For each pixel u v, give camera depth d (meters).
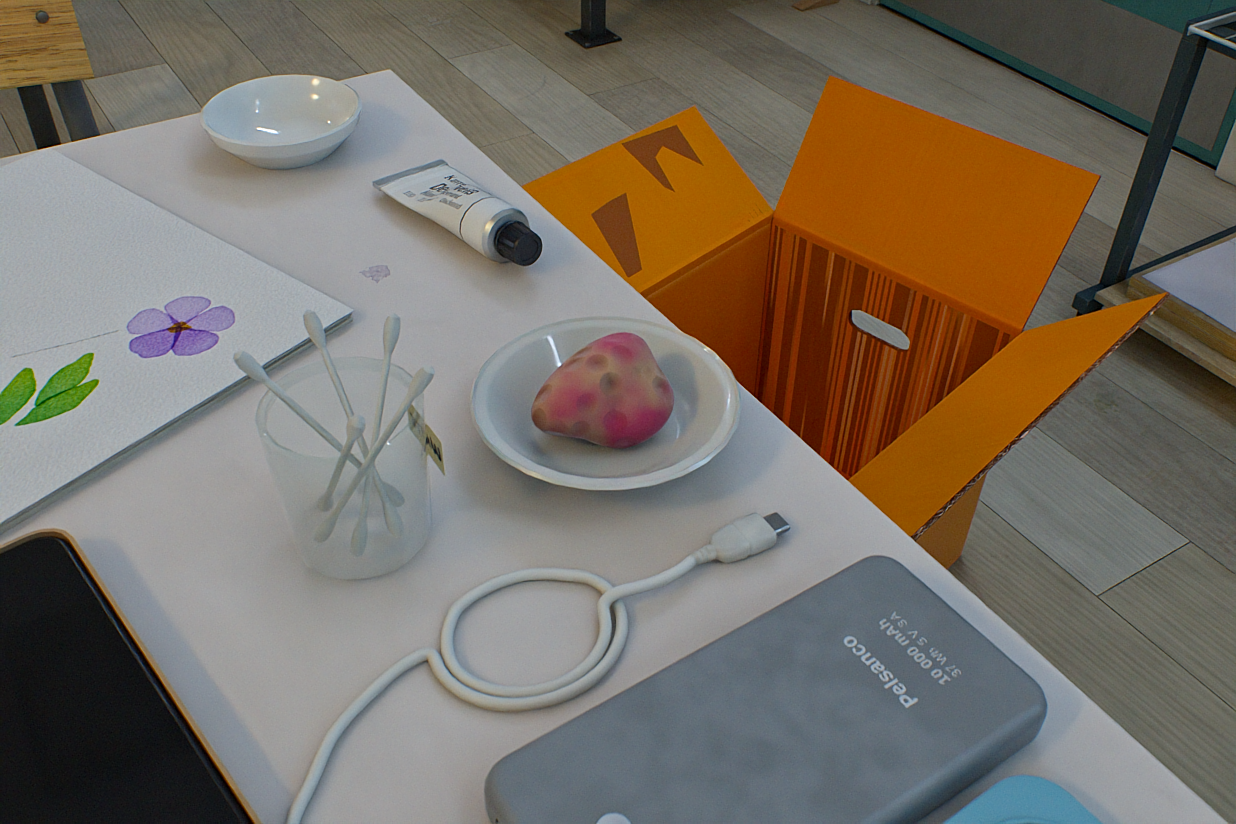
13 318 0.448
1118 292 1.678
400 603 0.349
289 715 0.319
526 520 0.377
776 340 1.419
